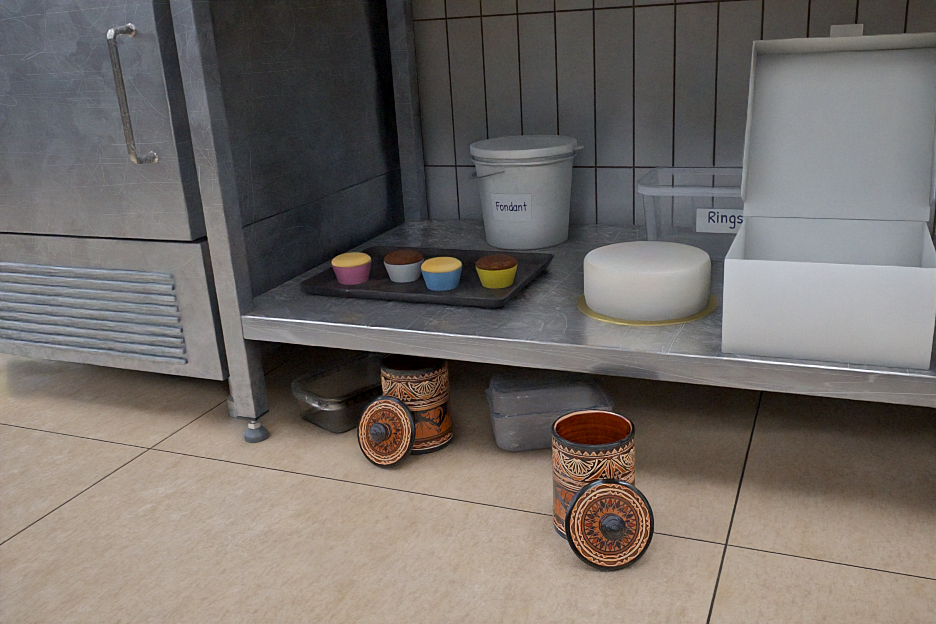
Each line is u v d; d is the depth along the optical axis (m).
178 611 1.001
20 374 1.761
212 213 1.283
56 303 1.486
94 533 1.172
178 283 1.365
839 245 1.196
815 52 1.213
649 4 1.614
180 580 1.058
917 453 1.246
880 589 0.965
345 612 0.982
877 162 1.174
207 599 1.019
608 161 1.737
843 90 1.196
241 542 1.130
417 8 1.789
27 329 1.536
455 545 1.095
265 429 1.417
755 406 1.422
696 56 1.611
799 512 1.120
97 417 1.535
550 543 1.087
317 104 1.589
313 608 0.992
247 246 1.429
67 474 1.338
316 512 1.189
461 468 1.283
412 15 1.799
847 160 1.188
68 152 1.346
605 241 1.627
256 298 1.409
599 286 1.213
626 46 1.653
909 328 0.979
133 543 1.143
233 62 1.364
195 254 1.333
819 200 1.199
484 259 1.373
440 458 1.316
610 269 1.195
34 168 1.384
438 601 0.991
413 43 1.791
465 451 1.333
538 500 1.185
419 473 1.276
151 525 1.182
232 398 1.497
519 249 1.603
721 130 1.636
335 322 1.270
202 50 1.209
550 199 1.573
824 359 1.026
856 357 1.012
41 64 1.311
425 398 1.304
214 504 1.226
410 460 1.315
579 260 1.512
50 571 1.093
